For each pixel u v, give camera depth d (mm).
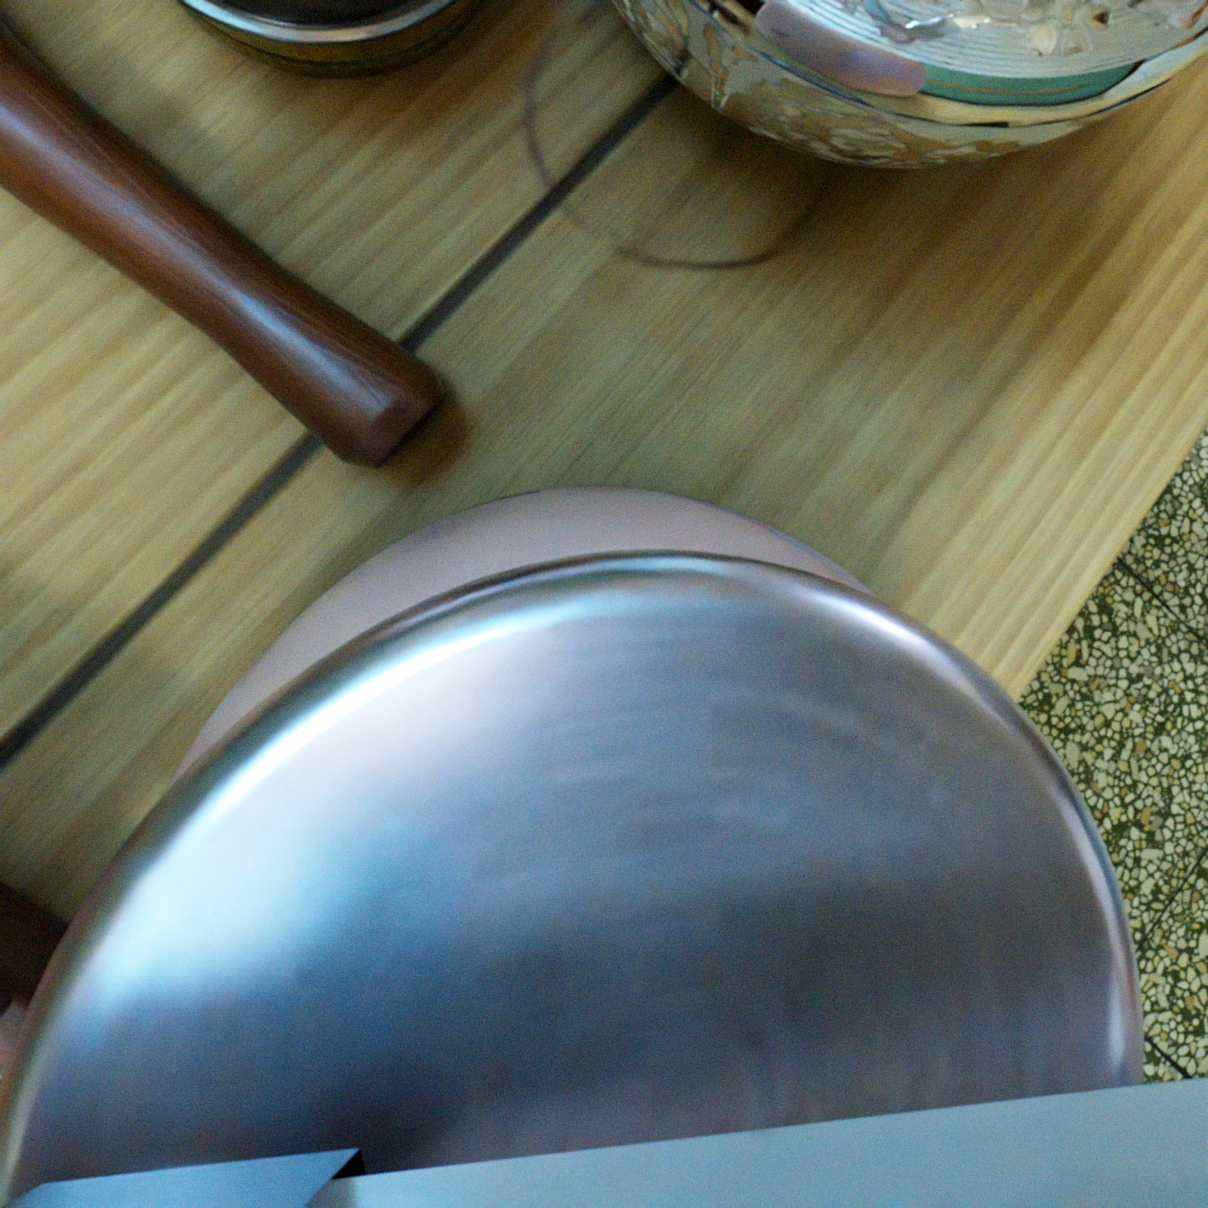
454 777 79
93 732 175
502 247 202
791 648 88
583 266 205
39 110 166
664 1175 55
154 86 188
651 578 86
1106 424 234
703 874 84
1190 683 1139
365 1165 75
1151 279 241
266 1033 74
